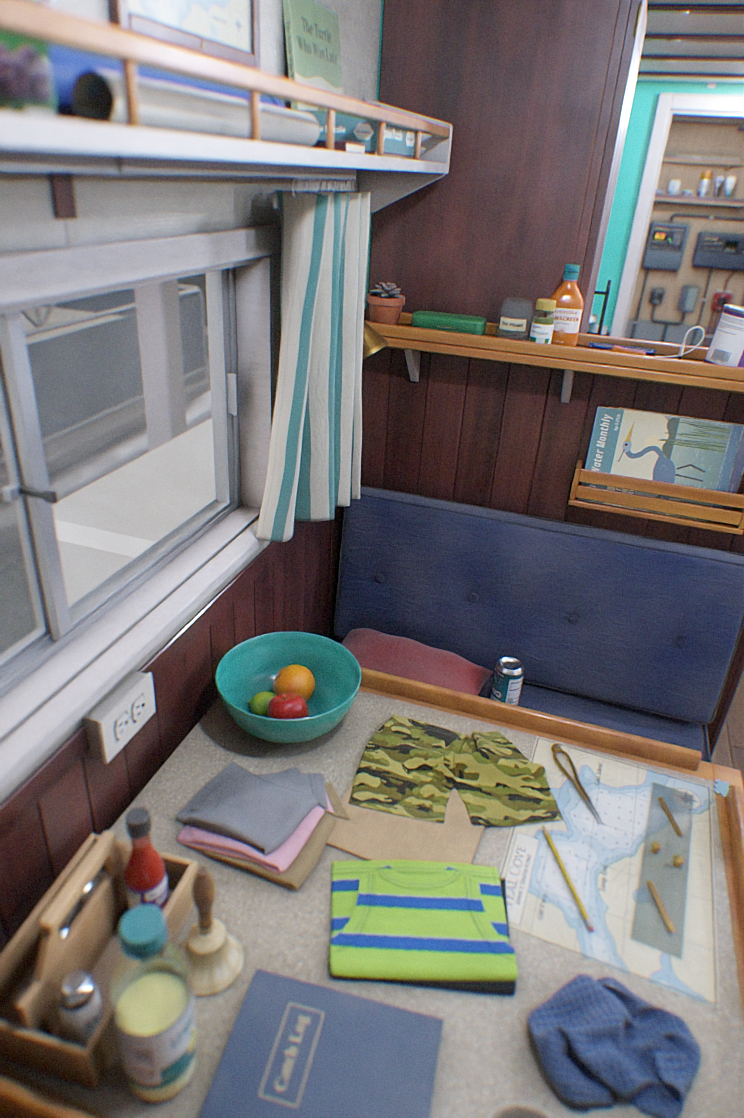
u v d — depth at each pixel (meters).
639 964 0.896
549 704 1.736
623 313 3.644
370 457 1.801
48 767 0.893
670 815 1.105
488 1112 0.746
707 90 3.171
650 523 1.652
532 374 1.592
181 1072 0.729
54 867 0.958
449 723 1.269
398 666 1.634
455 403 1.674
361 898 0.941
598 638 1.680
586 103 1.411
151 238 0.877
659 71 2.920
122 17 0.751
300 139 0.930
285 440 1.194
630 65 1.375
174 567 1.162
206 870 0.795
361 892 0.949
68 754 0.928
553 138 1.453
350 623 1.877
